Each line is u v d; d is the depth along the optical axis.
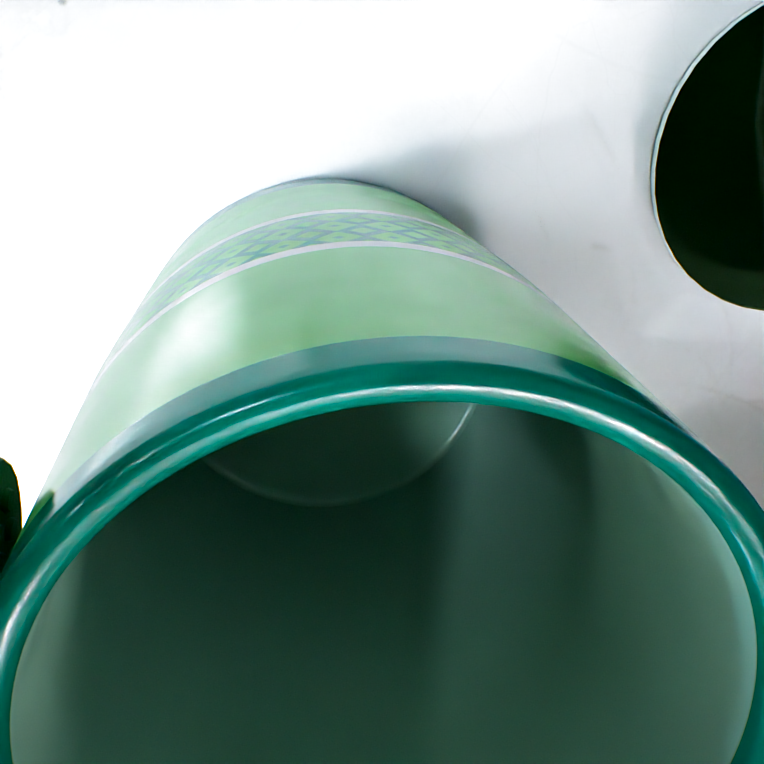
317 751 0.144
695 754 0.112
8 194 0.174
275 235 0.127
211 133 0.174
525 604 0.155
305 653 0.163
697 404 0.212
